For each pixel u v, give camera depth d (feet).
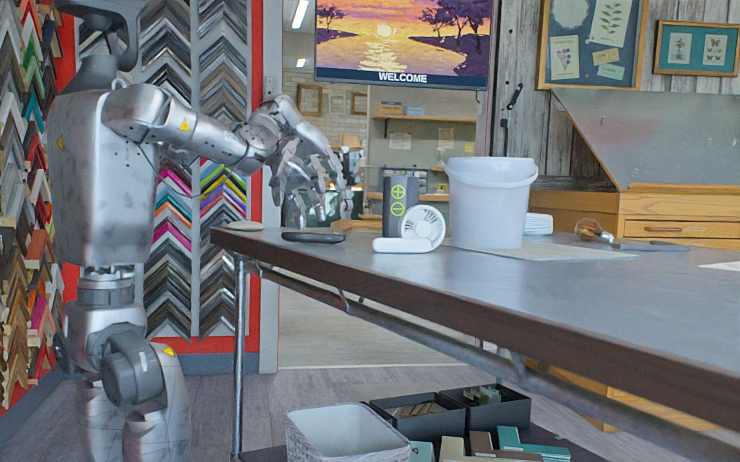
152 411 3.800
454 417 6.441
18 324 8.417
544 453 5.984
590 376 2.104
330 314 16.653
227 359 11.354
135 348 3.744
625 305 2.668
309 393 10.480
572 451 6.365
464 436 6.607
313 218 35.149
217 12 10.687
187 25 10.628
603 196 9.273
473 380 11.472
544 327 2.274
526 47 11.630
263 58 10.928
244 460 5.906
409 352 13.191
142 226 3.829
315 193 4.880
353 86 36.801
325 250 4.358
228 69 10.799
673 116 10.647
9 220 7.917
